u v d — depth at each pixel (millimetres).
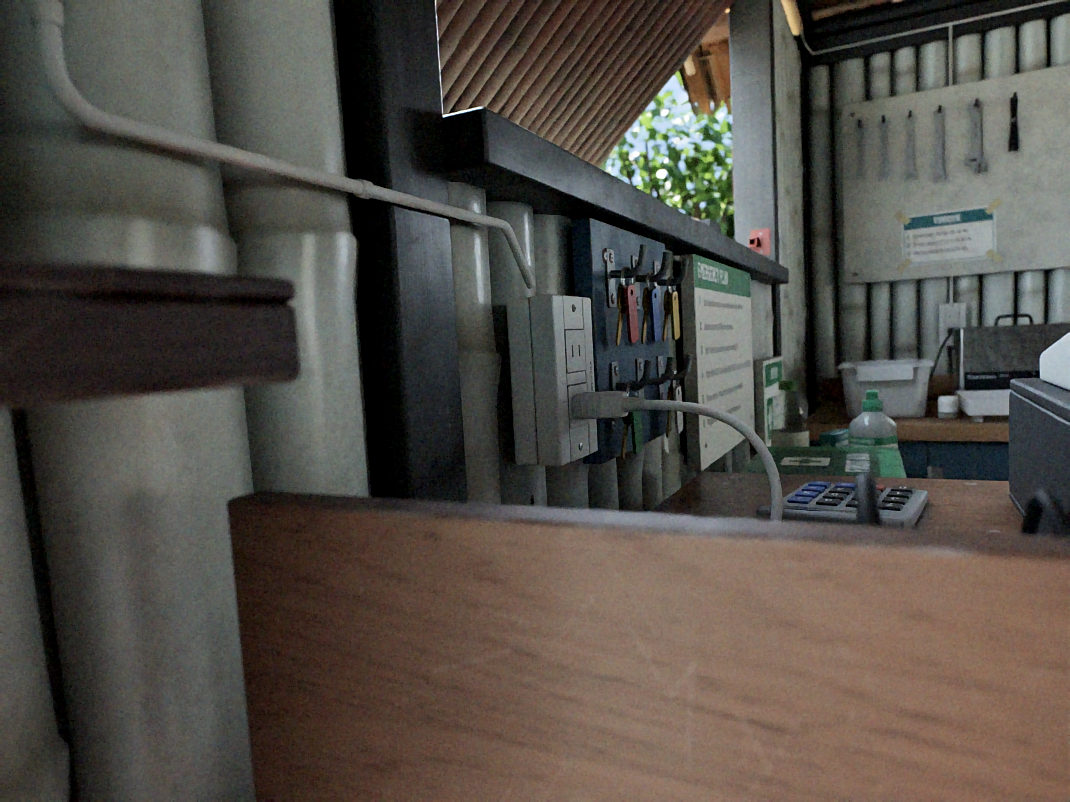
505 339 544
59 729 309
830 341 2289
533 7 1191
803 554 159
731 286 1113
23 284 124
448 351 438
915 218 2120
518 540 191
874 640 154
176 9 283
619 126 1717
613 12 1362
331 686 227
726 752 171
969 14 2024
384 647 216
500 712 199
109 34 260
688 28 1587
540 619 190
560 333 499
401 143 398
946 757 150
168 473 278
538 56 1308
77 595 270
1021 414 556
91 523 265
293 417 347
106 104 260
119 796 277
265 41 331
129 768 276
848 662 157
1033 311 2037
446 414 435
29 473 300
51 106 251
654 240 759
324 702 229
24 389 123
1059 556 138
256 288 168
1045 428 468
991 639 144
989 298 2087
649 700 179
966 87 2031
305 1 345
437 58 430
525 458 511
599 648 183
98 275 135
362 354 408
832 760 160
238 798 307
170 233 274
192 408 288
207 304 157
